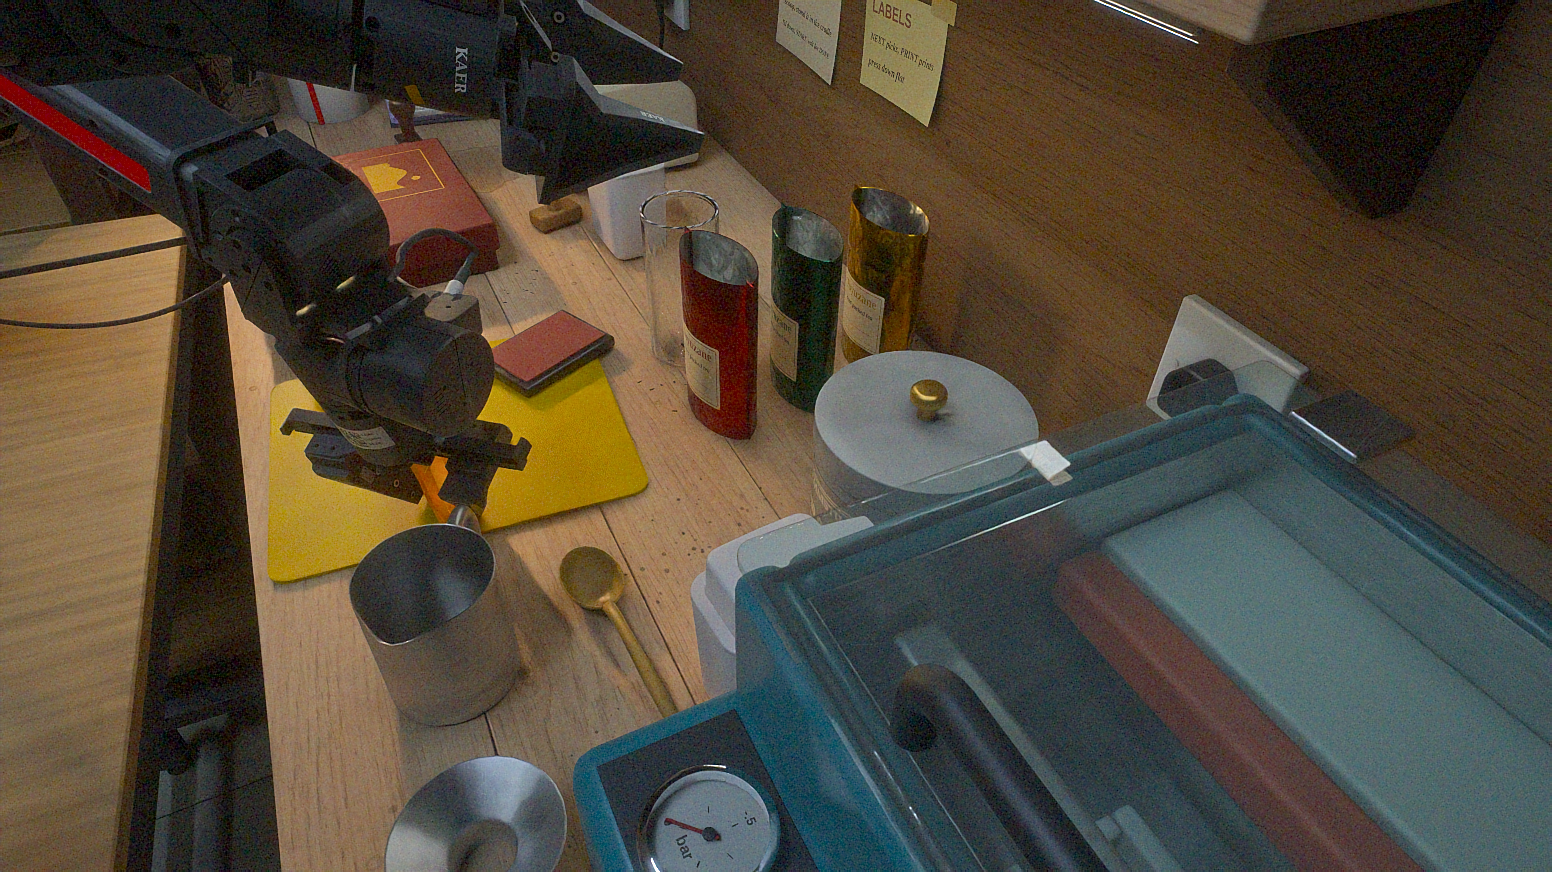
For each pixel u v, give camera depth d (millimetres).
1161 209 582
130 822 511
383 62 411
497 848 516
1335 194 441
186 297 916
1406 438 375
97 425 733
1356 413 385
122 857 493
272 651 611
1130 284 622
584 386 818
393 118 1216
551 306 917
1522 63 393
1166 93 555
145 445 717
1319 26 344
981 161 728
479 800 506
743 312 687
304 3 392
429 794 500
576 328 860
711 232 730
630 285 948
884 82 814
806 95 954
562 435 768
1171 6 356
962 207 767
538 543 684
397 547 567
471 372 530
